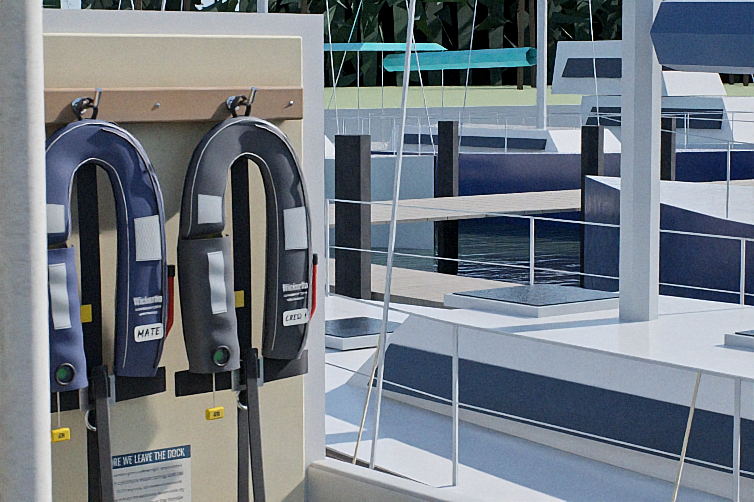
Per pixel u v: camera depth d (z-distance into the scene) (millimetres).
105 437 3024
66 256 2926
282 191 3194
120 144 2989
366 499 3274
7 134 1356
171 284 3100
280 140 3186
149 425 3165
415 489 3189
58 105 2960
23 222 1363
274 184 3185
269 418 3322
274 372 3254
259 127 3156
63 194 2927
